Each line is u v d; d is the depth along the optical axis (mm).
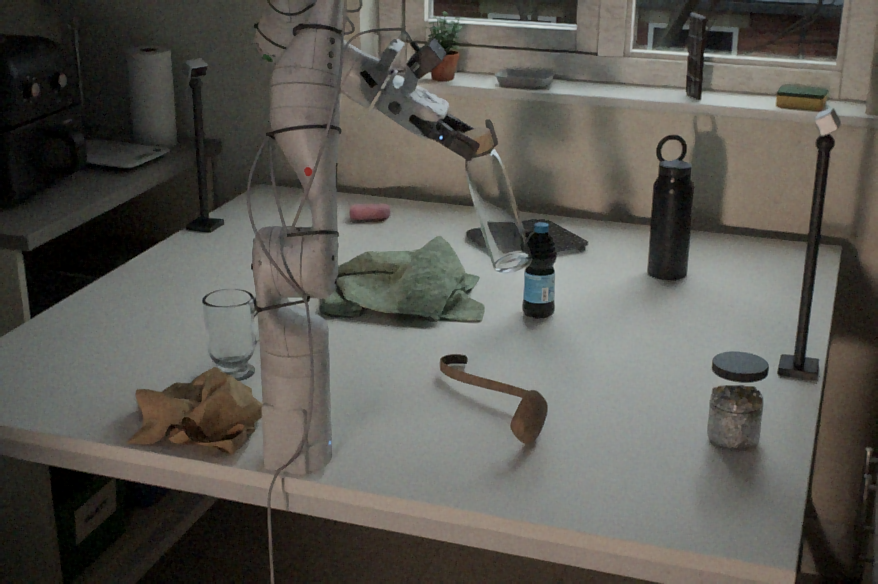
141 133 2939
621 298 2293
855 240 2636
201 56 2996
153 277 2384
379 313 2222
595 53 2821
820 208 1901
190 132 3078
